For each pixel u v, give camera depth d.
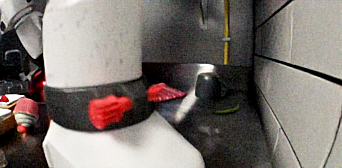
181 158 0.147
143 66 0.822
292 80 0.212
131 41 0.152
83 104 0.125
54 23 0.116
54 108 0.128
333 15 0.098
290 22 0.215
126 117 0.138
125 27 0.142
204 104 0.518
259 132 0.329
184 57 0.761
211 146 0.292
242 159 0.247
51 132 0.142
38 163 0.211
